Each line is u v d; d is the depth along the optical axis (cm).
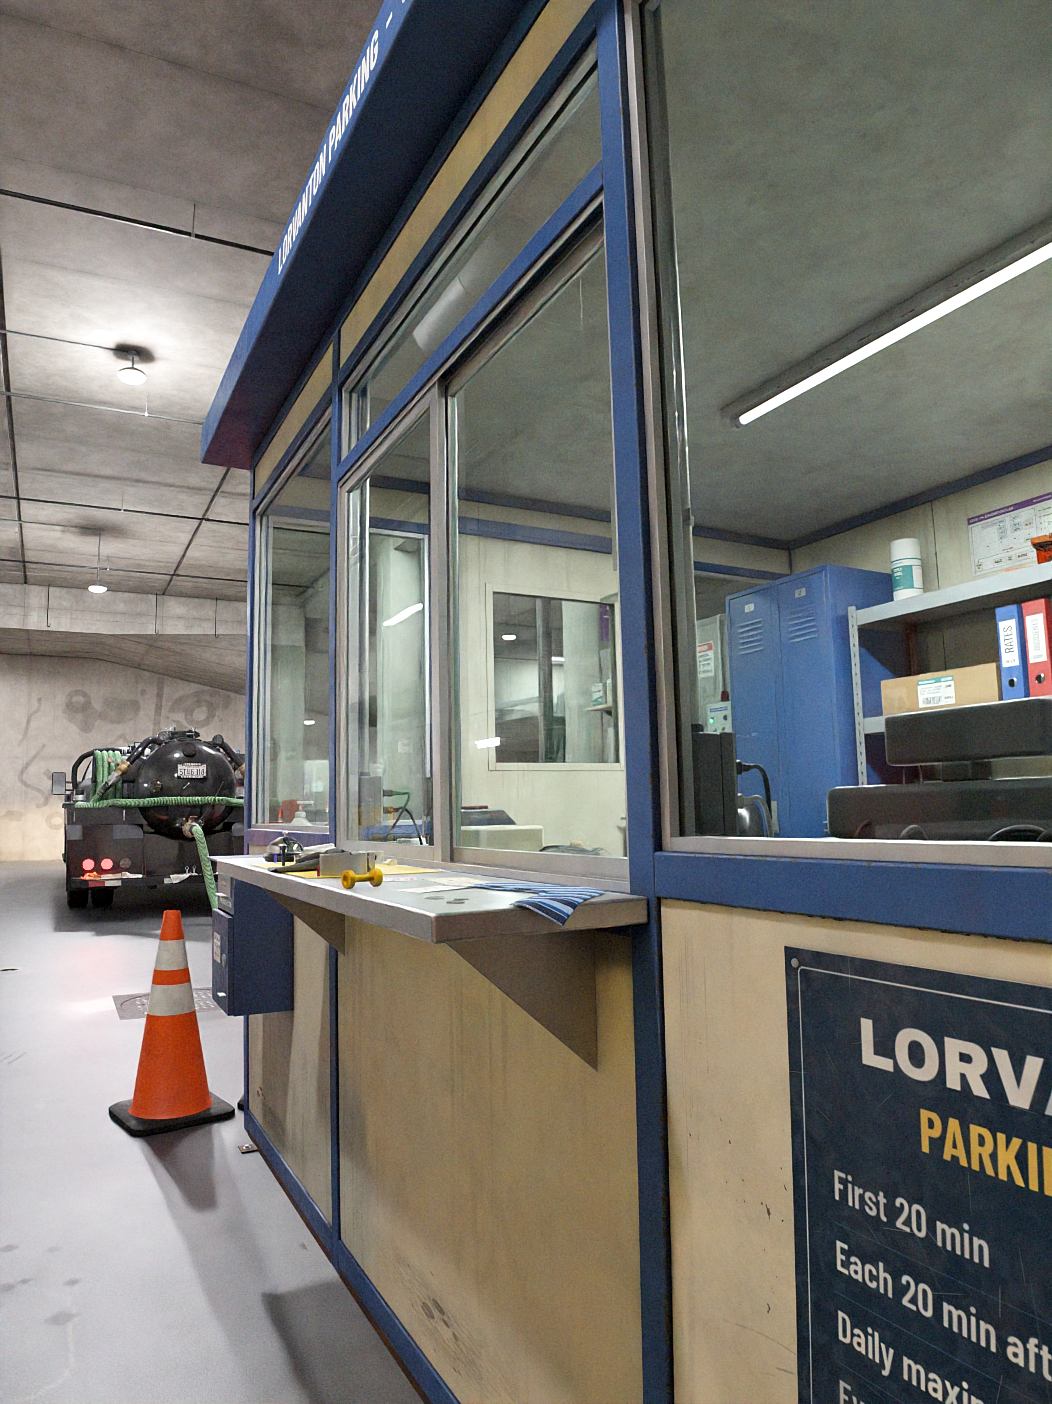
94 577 1592.1
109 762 989.9
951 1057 66.0
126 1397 152.8
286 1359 165.5
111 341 793.8
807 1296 77.1
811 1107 78.1
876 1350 70.2
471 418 290.4
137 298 727.7
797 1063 79.8
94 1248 209.3
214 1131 291.7
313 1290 191.3
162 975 308.6
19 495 1170.6
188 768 966.2
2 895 1173.1
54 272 685.2
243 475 1130.6
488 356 151.8
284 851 168.2
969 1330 63.0
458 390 164.1
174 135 547.1
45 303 727.6
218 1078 351.7
